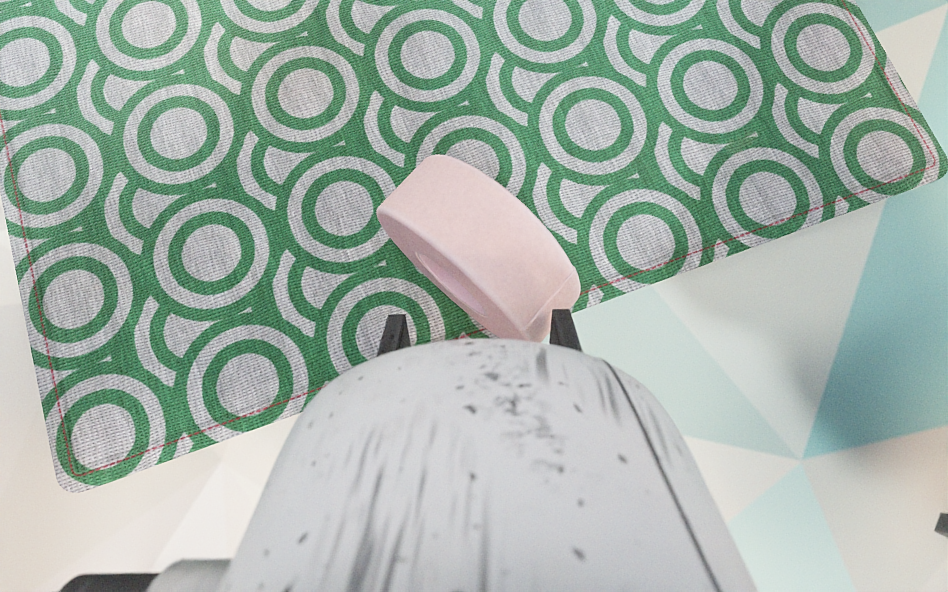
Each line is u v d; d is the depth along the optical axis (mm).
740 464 170
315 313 175
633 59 195
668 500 52
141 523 164
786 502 168
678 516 50
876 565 164
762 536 165
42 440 169
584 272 178
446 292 166
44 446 169
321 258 178
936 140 190
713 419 173
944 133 195
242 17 197
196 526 164
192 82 191
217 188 183
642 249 180
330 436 61
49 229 180
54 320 173
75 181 183
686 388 175
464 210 110
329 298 176
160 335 173
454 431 55
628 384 69
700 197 184
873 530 166
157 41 195
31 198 182
